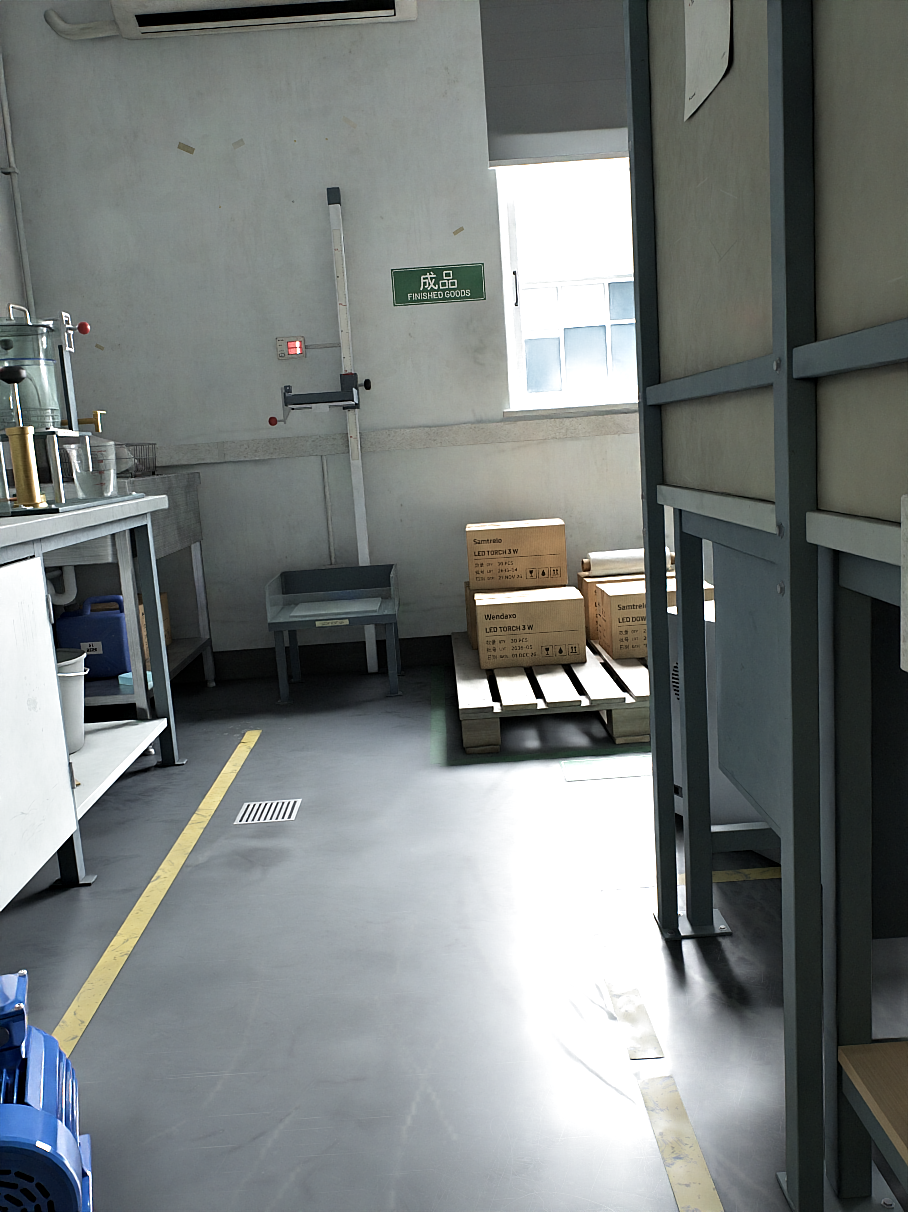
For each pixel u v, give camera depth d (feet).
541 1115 4.410
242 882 7.049
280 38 12.322
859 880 3.589
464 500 13.256
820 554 3.515
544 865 6.980
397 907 6.499
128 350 12.888
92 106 12.416
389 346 12.927
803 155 3.132
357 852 7.433
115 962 6.030
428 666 13.504
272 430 13.075
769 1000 5.163
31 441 7.503
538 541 11.897
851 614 3.434
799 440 3.272
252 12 11.761
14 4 12.218
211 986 5.685
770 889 6.386
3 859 5.928
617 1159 4.111
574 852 7.161
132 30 11.898
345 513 13.261
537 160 12.511
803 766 3.450
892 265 2.667
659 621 5.634
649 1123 4.311
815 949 3.559
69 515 7.020
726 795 7.056
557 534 11.875
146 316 12.824
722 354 4.251
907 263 2.585
